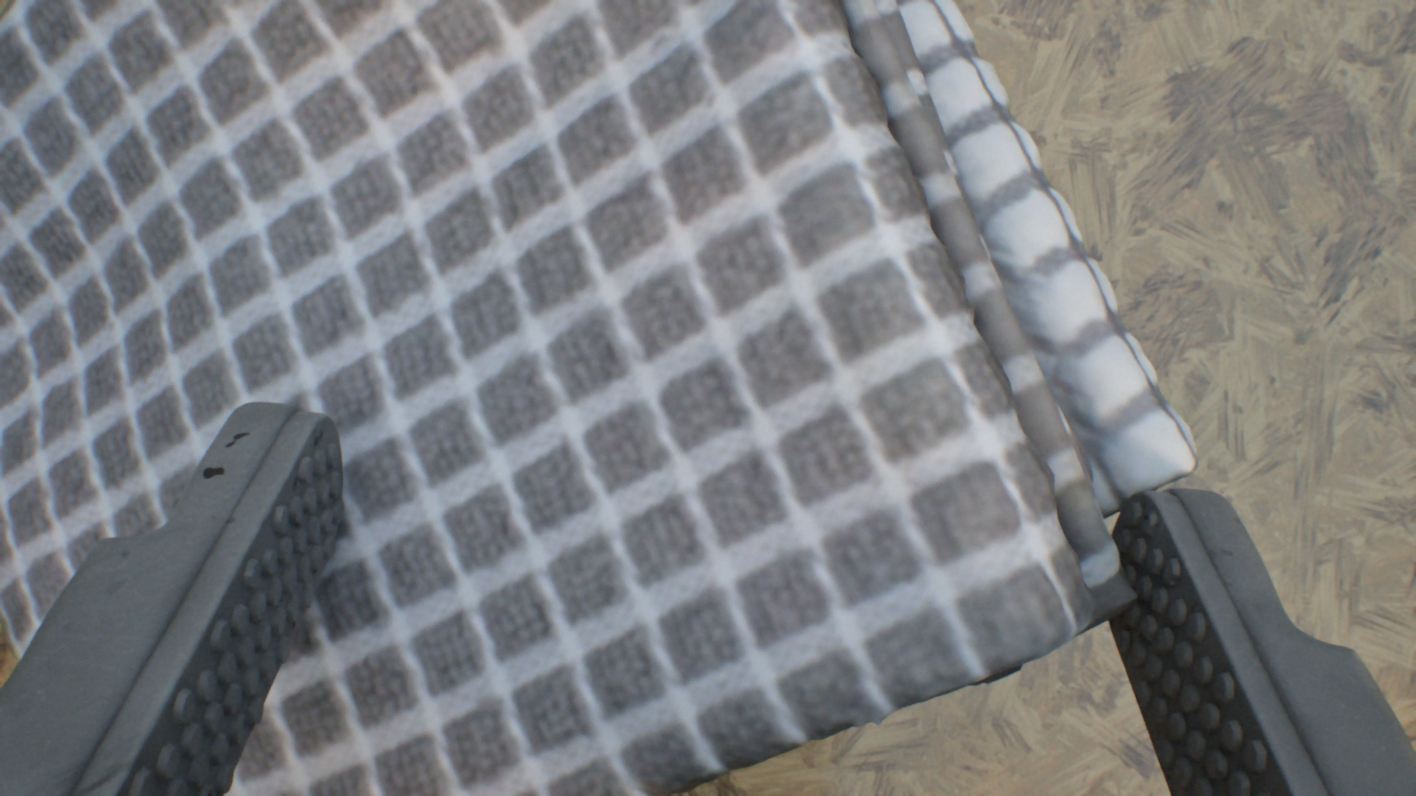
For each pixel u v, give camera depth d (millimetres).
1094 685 329
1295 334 346
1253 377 343
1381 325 346
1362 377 344
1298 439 341
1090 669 329
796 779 324
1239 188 353
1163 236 350
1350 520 337
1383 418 342
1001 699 328
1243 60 360
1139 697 133
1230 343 345
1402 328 346
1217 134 356
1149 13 362
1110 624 145
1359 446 340
